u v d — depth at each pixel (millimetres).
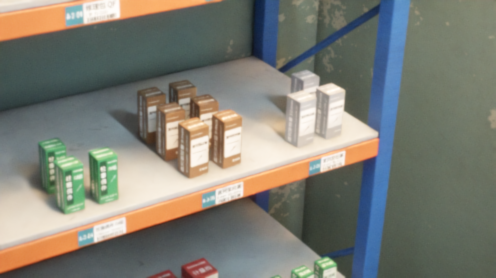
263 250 2097
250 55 2144
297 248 2109
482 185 1869
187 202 1595
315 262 1945
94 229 1505
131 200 1547
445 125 1921
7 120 1791
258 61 2099
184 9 1990
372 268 1964
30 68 1841
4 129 1757
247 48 2130
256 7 2075
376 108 1795
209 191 1614
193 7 2001
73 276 1983
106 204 1533
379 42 1743
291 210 2432
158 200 1562
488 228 1882
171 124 1642
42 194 1554
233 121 1620
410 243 2106
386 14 1709
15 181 1588
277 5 2064
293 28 2184
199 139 1593
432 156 1977
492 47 1763
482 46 1784
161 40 1989
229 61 2093
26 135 1739
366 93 2119
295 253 2091
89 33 1883
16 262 1446
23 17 1287
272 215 2400
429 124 1962
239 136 1643
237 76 2020
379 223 1916
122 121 1806
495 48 1757
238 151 1656
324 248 2413
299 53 2226
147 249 2083
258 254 2082
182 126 1591
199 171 1623
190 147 1588
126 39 1938
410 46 1957
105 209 1520
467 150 1883
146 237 2126
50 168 1532
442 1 1848
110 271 2004
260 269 2032
